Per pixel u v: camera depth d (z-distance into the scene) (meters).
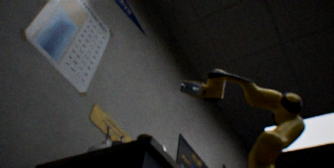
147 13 2.774
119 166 1.033
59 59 1.633
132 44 2.369
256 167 1.342
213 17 2.961
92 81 1.820
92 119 1.717
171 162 1.108
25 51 1.455
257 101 1.638
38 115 1.412
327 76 3.260
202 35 3.123
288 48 3.086
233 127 4.052
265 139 1.306
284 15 2.843
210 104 3.542
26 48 1.466
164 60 2.795
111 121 1.859
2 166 1.195
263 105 1.643
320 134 3.911
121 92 2.049
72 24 1.812
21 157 1.276
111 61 2.054
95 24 2.015
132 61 2.293
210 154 3.094
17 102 1.337
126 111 2.034
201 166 2.802
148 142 1.034
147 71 2.452
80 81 1.726
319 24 2.858
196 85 1.561
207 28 3.056
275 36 3.011
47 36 1.606
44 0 1.669
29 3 1.567
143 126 2.162
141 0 2.745
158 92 2.510
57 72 1.596
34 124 1.379
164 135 2.386
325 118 3.699
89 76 1.807
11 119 1.288
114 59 2.092
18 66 1.396
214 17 2.960
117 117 1.930
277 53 3.146
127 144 1.085
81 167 1.139
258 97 1.635
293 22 2.880
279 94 1.642
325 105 3.553
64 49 1.690
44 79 1.506
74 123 1.594
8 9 1.441
